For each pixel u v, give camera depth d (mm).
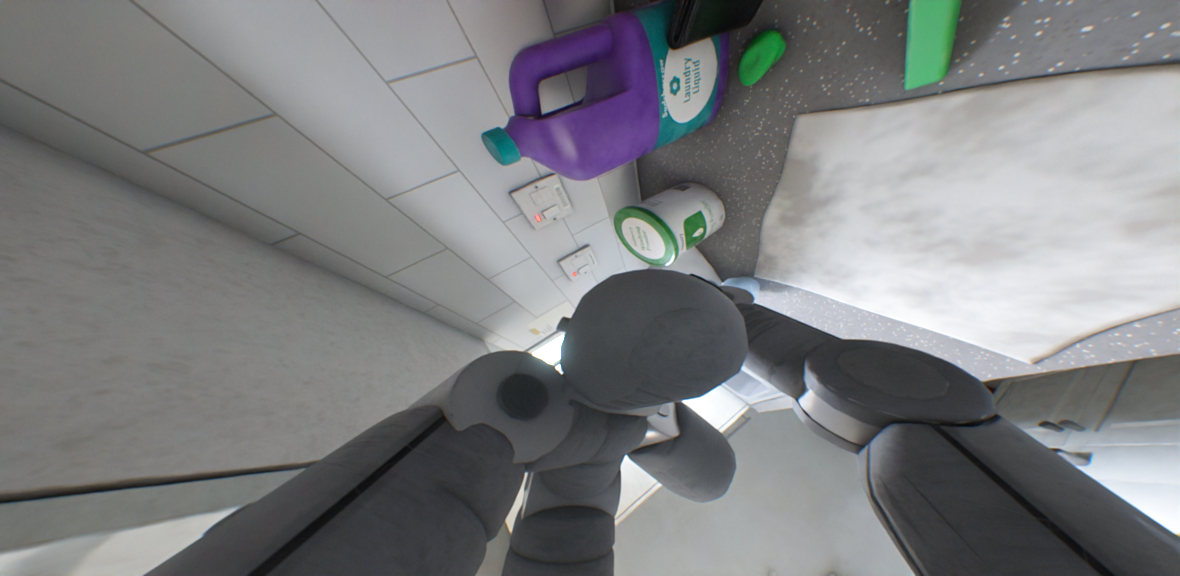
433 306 424
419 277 376
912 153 208
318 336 210
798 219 319
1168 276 169
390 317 326
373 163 263
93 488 86
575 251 523
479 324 516
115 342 116
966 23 153
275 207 246
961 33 156
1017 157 175
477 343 503
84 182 166
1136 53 128
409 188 295
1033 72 150
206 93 187
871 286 319
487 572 1099
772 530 1168
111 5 152
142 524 86
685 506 1288
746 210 365
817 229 312
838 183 260
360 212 285
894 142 210
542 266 503
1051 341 236
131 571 97
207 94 187
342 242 295
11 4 139
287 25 187
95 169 180
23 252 117
